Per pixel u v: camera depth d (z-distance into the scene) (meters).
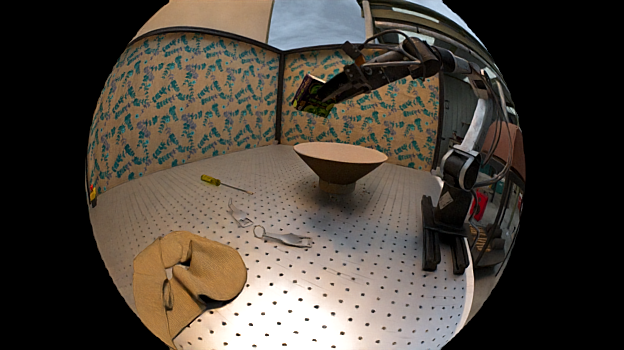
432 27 1.157
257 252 0.304
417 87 0.828
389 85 0.905
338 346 0.139
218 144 0.957
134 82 0.408
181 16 0.486
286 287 0.236
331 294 0.226
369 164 0.456
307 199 0.525
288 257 0.300
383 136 1.004
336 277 0.259
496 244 0.691
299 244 0.329
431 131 0.851
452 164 0.315
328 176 0.527
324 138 1.206
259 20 1.053
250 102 1.091
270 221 0.405
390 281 0.241
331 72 1.057
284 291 0.230
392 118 0.952
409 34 2.218
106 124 0.312
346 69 0.262
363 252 0.317
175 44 0.517
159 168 0.670
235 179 0.637
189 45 0.599
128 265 0.163
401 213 0.460
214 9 0.671
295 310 0.197
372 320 0.174
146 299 0.115
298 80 1.189
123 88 0.353
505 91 0.996
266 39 1.204
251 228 0.372
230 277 0.235
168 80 0.581
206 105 0.827
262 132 1.262
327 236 0.365
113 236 0.199
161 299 0.133
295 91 1.222
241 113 1.057
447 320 0.117
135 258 0.186
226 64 0.839
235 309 0.184
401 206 0.506
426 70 0.241
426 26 1.217
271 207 0.467
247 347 0.127
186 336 0.104
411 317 0.162
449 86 3.924
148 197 0.426
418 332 0.127
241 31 0.967
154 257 0.216
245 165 0.808
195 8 0.532
